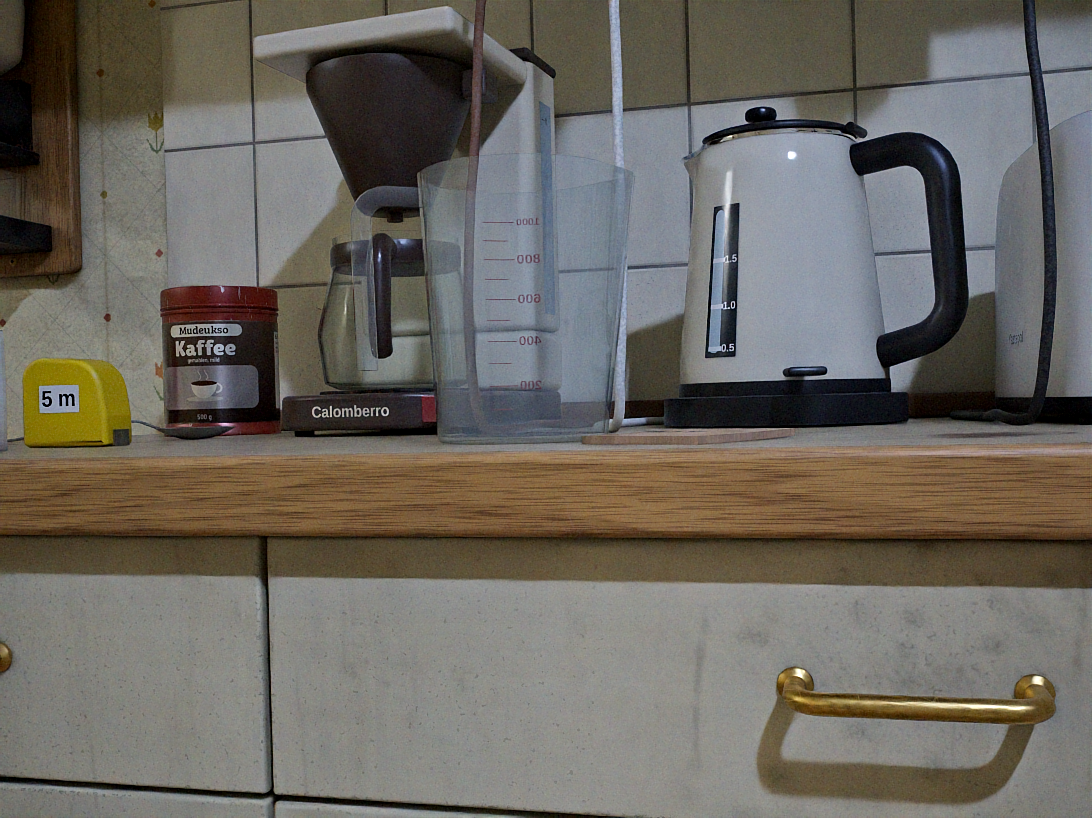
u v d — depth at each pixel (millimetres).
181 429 884
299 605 552
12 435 1272
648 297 1086
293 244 1176
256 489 535
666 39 1078
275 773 557
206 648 565
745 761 501
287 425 886
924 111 1022
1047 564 469
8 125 1191
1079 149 687
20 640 592
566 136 1104
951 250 790
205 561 564
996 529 455
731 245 819
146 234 1227
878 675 486
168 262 1212
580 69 1099
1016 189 802
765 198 810
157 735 573
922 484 462
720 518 482
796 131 811
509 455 506
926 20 1021
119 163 1234
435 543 535
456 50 877
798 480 474
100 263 1242
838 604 490
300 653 552
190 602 567
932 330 797
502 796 528
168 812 572
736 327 812
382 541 541
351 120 878
